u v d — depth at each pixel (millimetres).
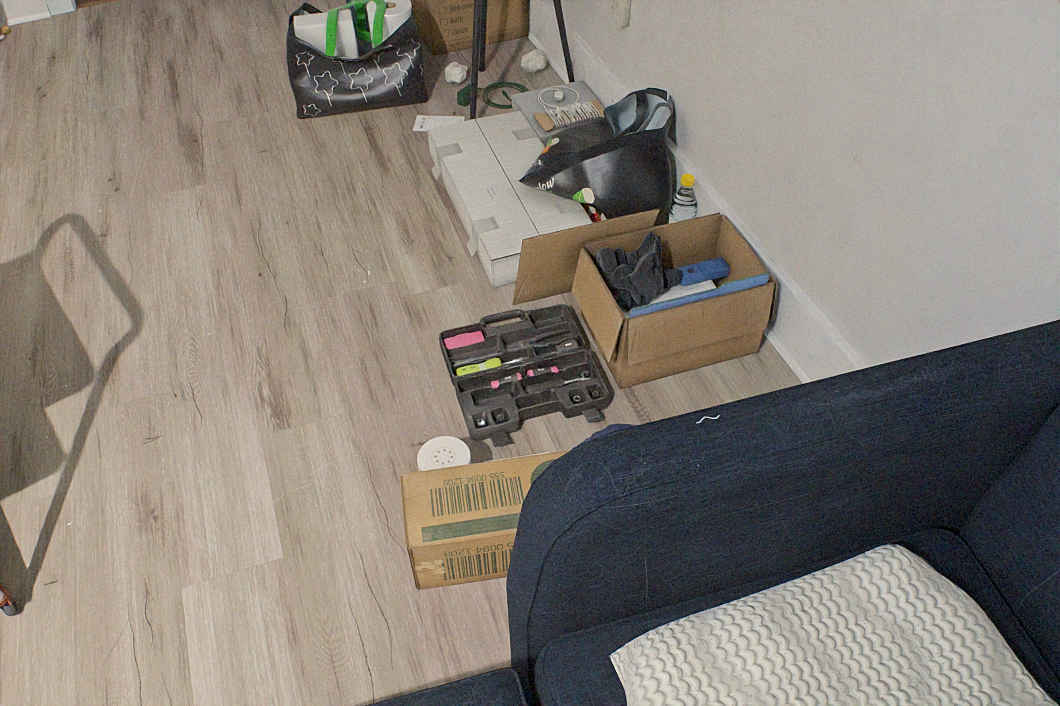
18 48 2962
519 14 2880
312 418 1869
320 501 1730
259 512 1715
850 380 1034
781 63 1716
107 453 1813
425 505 1550
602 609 1098
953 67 1309
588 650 1063
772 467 983
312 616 1568
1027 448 1079
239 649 1527
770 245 1945
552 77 2772
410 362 1973
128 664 1509
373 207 2345
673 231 1969
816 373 1870
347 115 2643
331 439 1832
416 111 2652
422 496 1562
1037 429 1099
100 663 1510
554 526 973
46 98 2741
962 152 1341
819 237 1762
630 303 1928
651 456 964
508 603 1127
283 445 1823
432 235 2265
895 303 1596
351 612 1573
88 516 1711
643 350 1820
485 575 1596
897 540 1165
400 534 1679
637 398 1896
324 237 2265
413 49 2558
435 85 2749
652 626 1085
